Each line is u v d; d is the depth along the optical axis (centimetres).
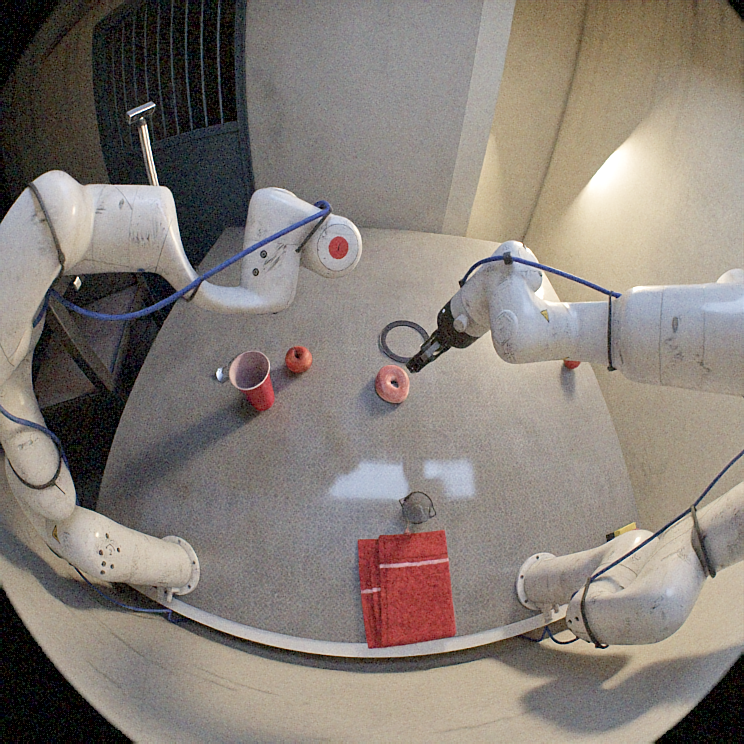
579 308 32.4
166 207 19.4
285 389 66.9
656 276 78.9
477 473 58.4
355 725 13.2
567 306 33.5
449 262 107.8
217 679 15.6
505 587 42.0
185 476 48.6
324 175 108.2
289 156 100.7
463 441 63.2
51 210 7.6
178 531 40.5
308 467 55.8
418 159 104.5
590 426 67.4
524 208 177.4
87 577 19.4
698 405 55.5
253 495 49.8
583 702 8.7
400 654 33.1
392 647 34.1
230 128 88.0
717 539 9.1
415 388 71.3
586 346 31.2
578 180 124.8
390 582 41.7
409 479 56.7
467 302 39.2
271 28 60.5
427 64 76.2
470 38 67.2
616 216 99.6
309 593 39.3
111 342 71.2
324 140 97.3
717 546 8.6
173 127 173.8
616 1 43.9
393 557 44.9
